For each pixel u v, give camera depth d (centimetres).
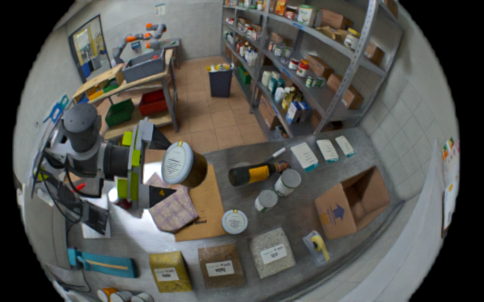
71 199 29.7
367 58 55.1
